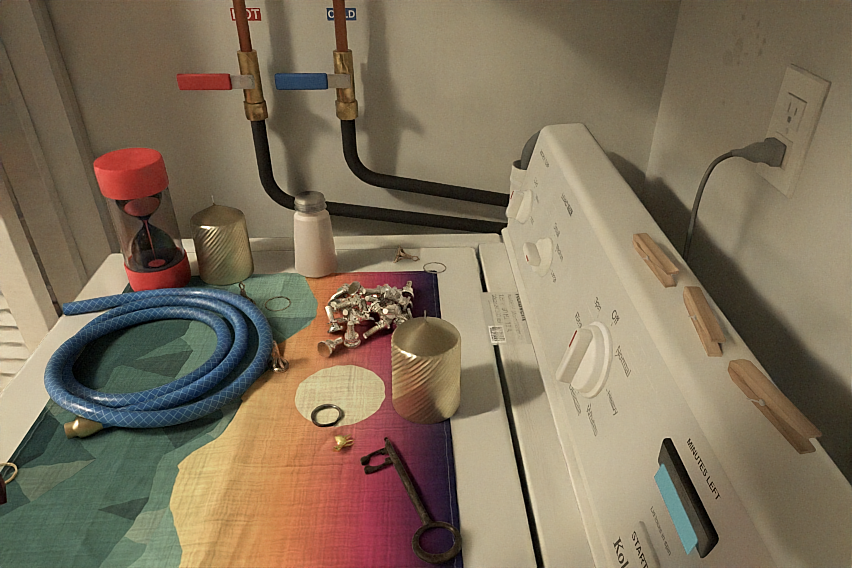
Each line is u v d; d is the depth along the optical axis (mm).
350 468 580
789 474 366
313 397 659
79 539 522
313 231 815
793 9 641
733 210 760
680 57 899
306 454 594
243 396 657
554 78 944
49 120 910
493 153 1003
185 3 871
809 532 335
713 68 804
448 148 996
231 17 882
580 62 933
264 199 1030
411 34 903
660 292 523
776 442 385
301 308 793
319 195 813
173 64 913
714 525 379
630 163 1022
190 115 953
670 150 937
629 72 944
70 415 638
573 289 654
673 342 469
